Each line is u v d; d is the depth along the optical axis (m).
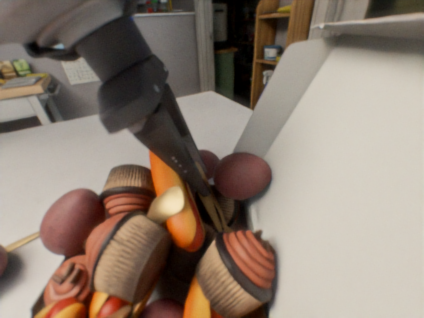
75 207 0.196
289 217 0.182
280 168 0.223
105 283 0.138
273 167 0.238
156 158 0.225
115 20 0.142
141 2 2.885
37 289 0.236
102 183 0.392
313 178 0.168
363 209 0.120
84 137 0.565
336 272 0.124
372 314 0.099
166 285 0.231
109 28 0.140
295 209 0.178
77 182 0.399
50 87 1.514
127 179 0.216
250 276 0.150
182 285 0.231
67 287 0.175
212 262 0.162
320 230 0.145
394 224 0.102
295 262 0.159
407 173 0.104
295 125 0.220
